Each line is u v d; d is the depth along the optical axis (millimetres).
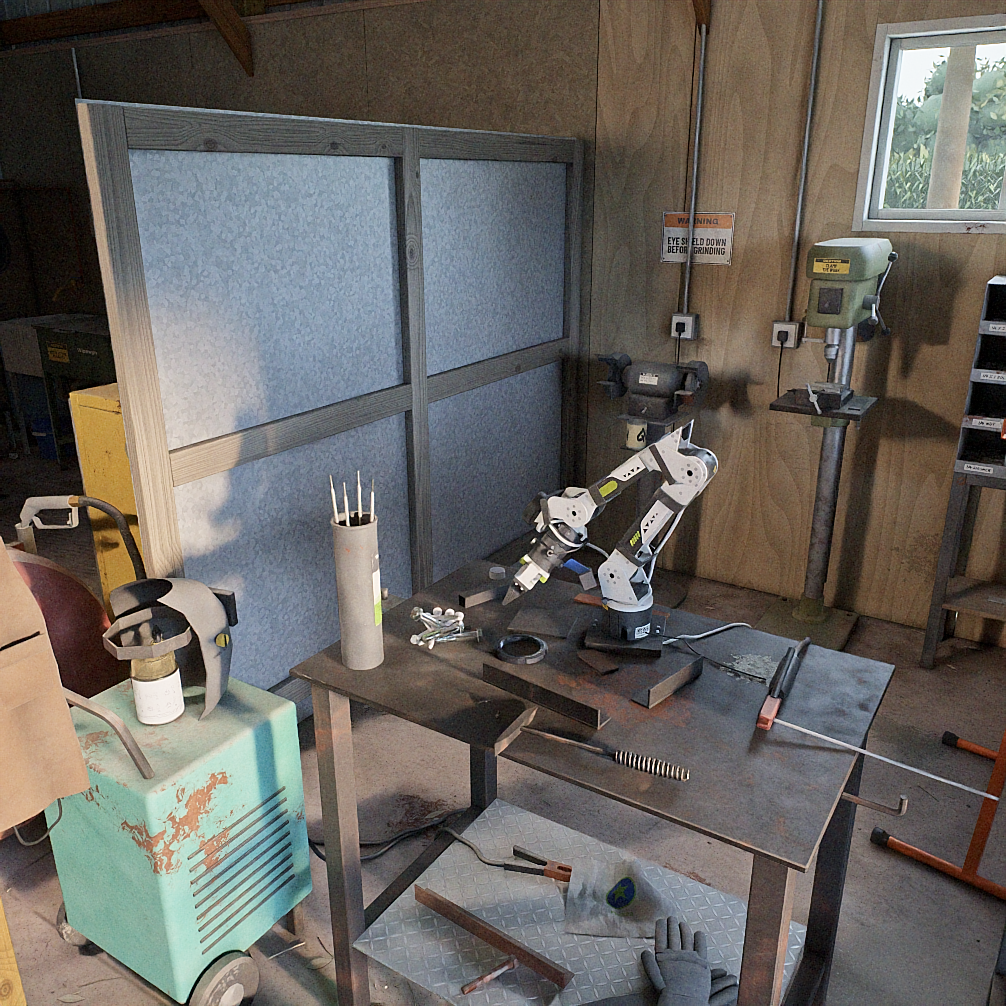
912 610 3556
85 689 2328
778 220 3408
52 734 1511
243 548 2581
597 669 1593
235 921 1892
